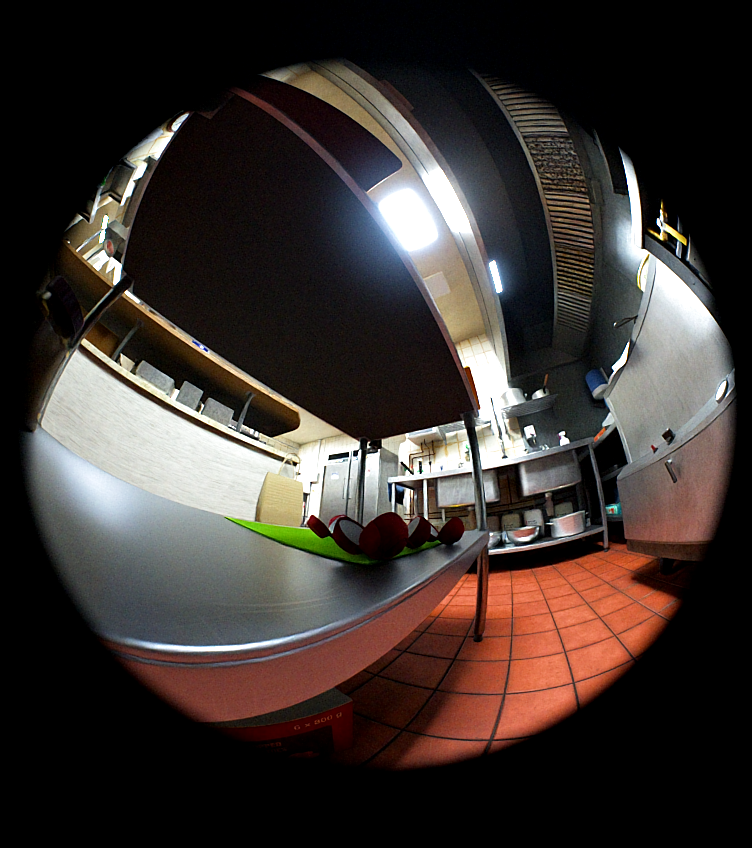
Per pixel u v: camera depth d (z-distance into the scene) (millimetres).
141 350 771
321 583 94
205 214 178
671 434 168
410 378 611
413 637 450
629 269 468
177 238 195
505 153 532
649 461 263
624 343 883
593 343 1415
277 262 305
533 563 1078
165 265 235
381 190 1239
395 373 595
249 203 190
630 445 436
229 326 430
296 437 6576
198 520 205
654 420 277
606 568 437
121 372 493
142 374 617
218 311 385
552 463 1197
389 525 170
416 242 1697
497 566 1276
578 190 371
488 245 1608
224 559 92
